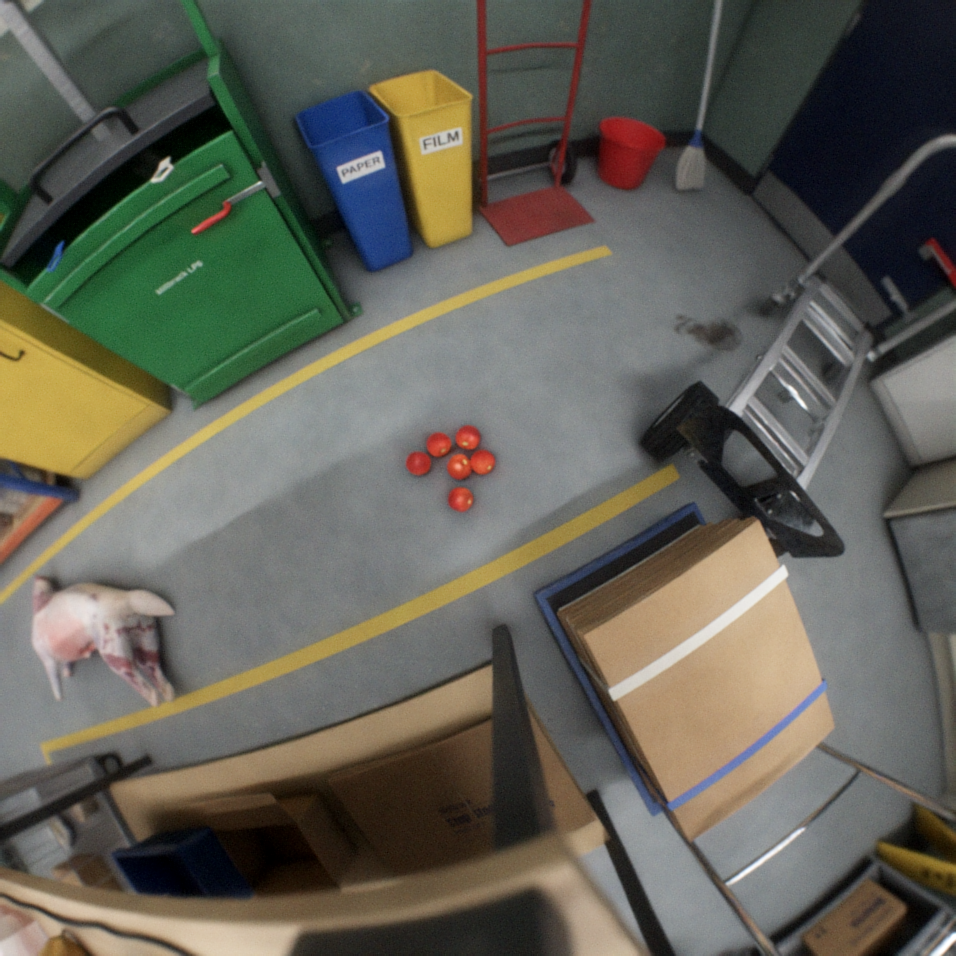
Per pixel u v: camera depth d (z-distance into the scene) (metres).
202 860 0.491
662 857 0.768
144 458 1.061
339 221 1.218
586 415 1.081
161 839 0.514
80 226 0.549
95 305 0.534
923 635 0.887
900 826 0.668
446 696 0.718
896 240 0.806
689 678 0.547
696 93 1.094
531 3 0.620
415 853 0.600
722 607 0.573
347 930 0.105
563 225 1.247
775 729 0.514
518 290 1.179
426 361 1.121
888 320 1.016
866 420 1.088
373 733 0.696
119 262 0.501
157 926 0.090
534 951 0.078
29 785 0.397
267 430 1.077
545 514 1.019
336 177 0.775
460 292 1.178
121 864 0.411
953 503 0.686
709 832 0.781
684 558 0.656
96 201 0.566
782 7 0.520
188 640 0.927
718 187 1.357
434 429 1.073
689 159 1.176
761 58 0.777
